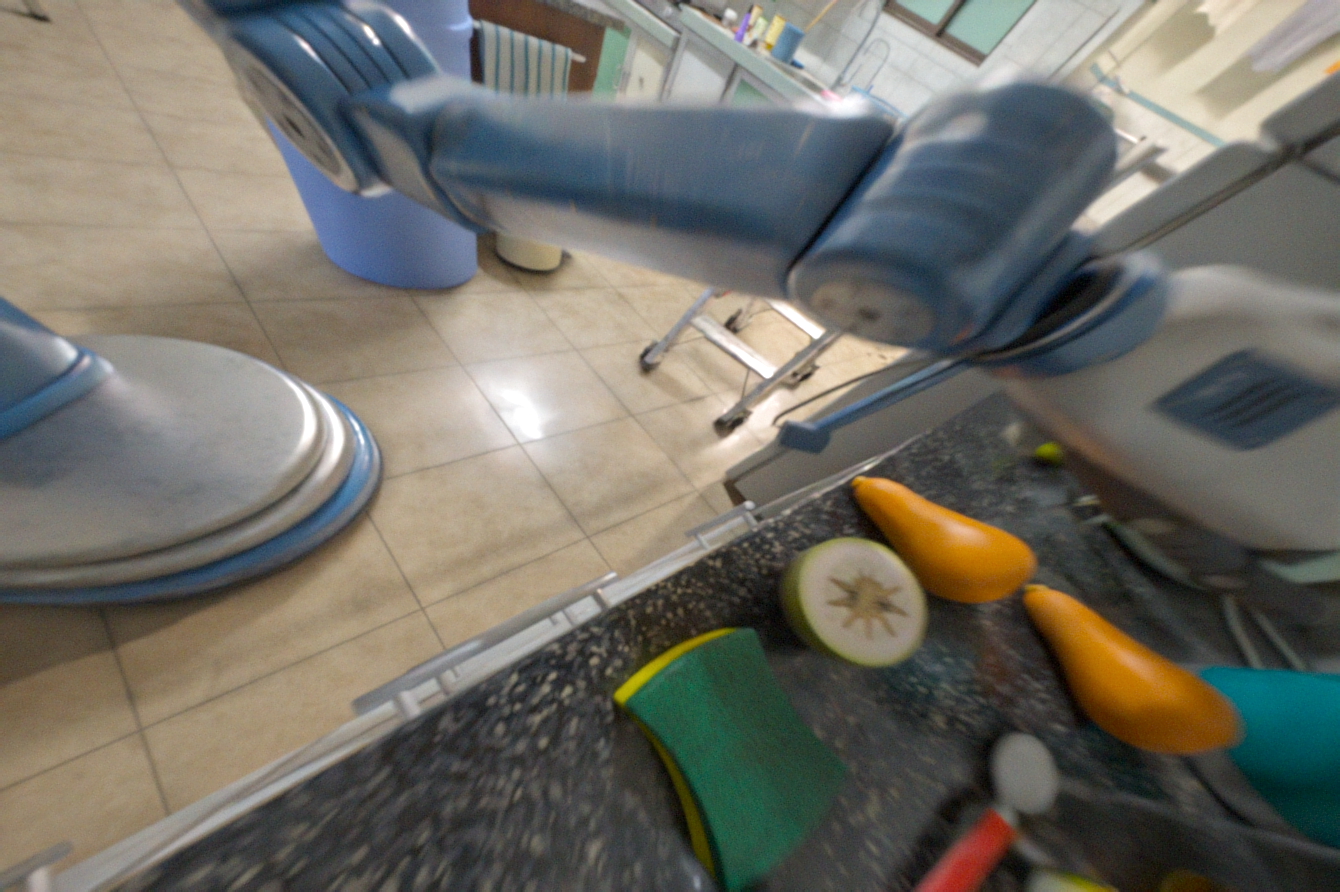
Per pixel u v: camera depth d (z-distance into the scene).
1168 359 0.144
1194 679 0.233
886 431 0.821
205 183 1.268
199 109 1.451
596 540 1.052
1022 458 0.442
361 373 1.086
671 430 1.373
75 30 1.457
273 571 0.751
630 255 0.222
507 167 0.208
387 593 0.826
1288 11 2.933
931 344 0.159
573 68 1.252
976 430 0.441
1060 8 1.499
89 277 0.976
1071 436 0.174
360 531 0.873
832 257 0.133
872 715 0.212
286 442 0.676
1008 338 0.151
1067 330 0.143
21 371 0.541
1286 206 0.402
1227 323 0.137
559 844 0.143
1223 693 0.275
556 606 0.273
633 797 0.158
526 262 1.538
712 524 0.499
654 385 1.471
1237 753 0.254
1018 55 1.620
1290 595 0.182
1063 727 0.252
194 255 1.110
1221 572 0.188
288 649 0.726
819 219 0.141
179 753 0.617
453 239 1.238
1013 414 0.501
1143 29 3.256
